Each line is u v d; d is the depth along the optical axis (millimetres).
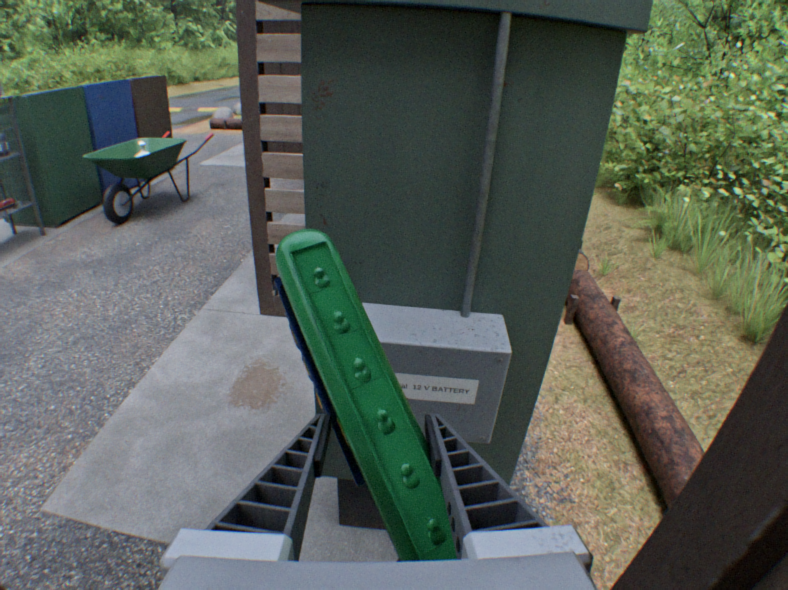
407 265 851
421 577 67
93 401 1721
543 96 684
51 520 1222
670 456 1445
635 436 1690
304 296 158
